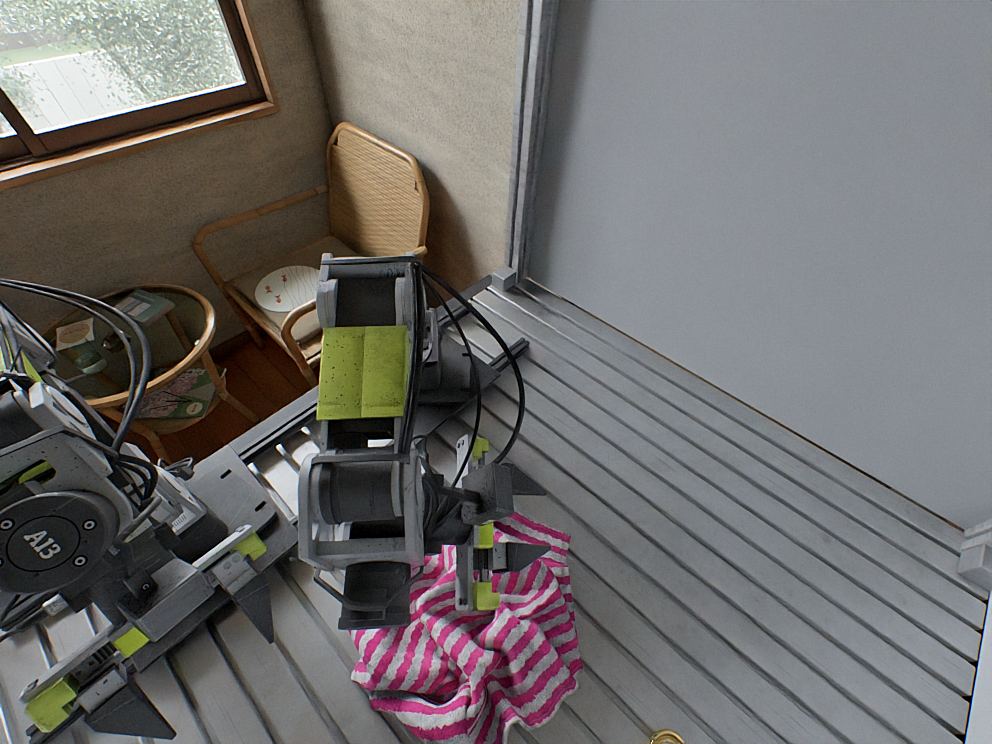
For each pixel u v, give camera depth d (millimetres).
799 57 465
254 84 1396
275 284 1494
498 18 917
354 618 314
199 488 599
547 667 472
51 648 517
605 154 678
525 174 759
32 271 1221
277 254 1731
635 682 499
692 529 614
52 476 337
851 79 447
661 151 617
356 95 1405
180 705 477
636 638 527
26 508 251
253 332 1760
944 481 605
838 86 457
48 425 310
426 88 1173
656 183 648
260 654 508
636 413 739
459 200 1338
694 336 754
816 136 492
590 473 666
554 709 463
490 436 703
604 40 587
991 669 499
